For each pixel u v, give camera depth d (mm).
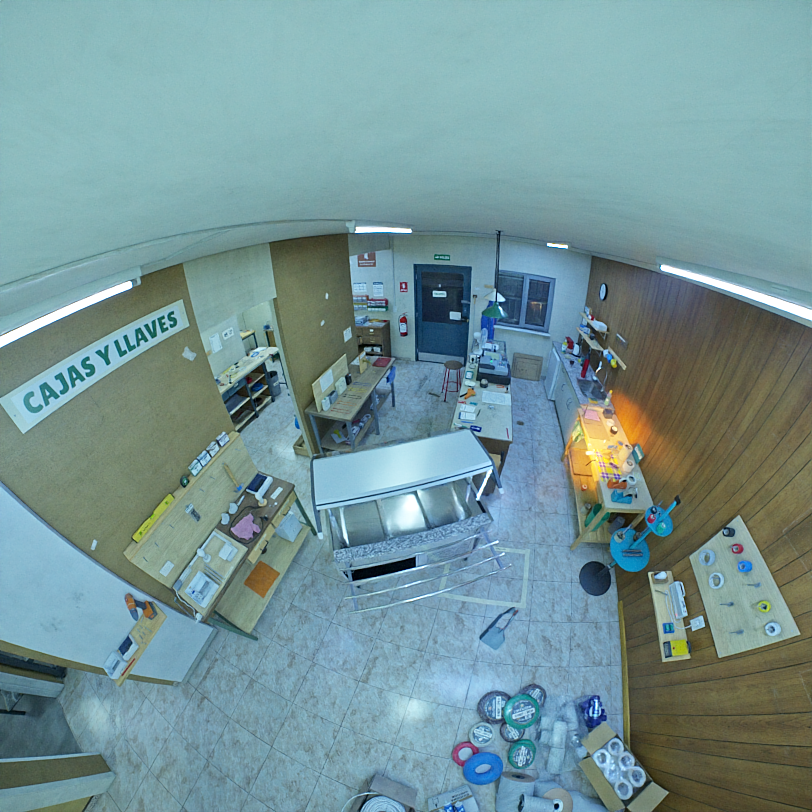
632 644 1194
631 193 240
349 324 3815
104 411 923
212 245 945
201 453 1677
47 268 181
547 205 533
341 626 1835
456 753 872
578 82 70
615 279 2784
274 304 2342
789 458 490
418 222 1801
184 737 714
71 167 60
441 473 1640
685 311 1427
